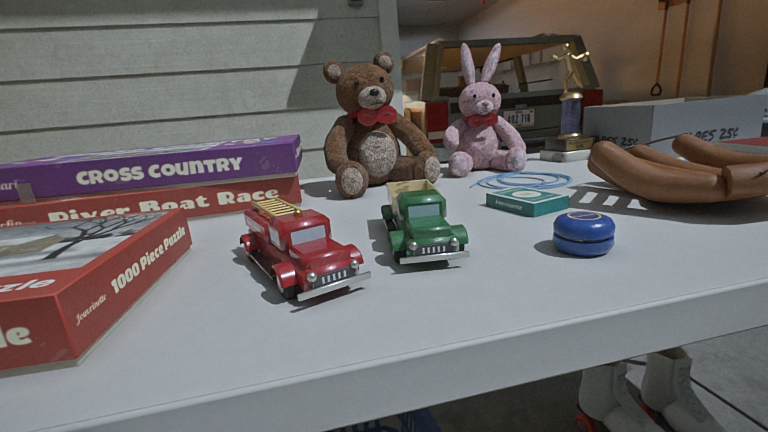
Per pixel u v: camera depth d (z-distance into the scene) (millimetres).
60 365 264
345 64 1950
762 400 1135
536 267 363
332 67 733
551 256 385
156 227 398
